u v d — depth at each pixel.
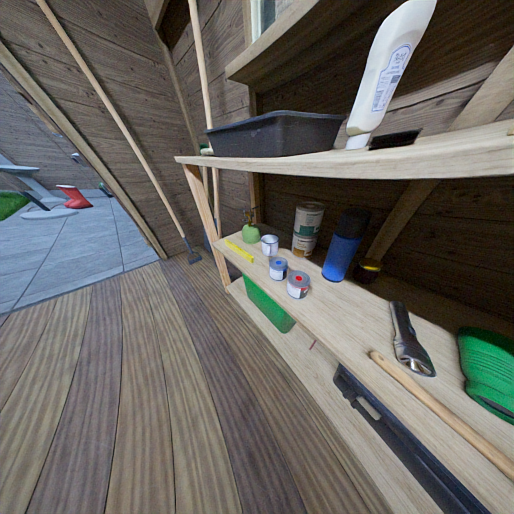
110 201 3.322
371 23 0.382
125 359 0.799
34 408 0.722
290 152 0.318
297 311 0.428
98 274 1.352
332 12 0.375
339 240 0.418
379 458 0.497
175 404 0.653
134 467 0.571
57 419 0.684
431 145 0.167
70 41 0.835
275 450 0.558
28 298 1.194
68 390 0.743
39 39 0.837
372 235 0.553
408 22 0.265
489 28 0.332
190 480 0.538
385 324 0.397
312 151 0.369
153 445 0.592
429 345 0.364
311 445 0.564
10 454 0.648
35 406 0.726
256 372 0.706
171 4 0.865
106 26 0.911
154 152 1.136
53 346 0.899
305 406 0.624
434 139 0.236
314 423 0.596
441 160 0.120
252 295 0.835
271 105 0.640
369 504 0.511
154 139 1.114
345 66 0.450
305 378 0.611
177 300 1.060
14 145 2.998
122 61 0.956
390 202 0.480
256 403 0.633
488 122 0.326
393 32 0.267
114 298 1.118
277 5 0.414
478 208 0.391
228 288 1.005
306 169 0.192
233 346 0.796
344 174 0.163
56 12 0.844
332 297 0.464
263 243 0.627
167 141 1.159
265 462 0.545
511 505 0.247
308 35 0.419
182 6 0.816
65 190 2.797
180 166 1.265
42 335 0.956
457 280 0.465
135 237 1.912
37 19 0.828
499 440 0.280
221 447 0.569
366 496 0.517
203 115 1.036
